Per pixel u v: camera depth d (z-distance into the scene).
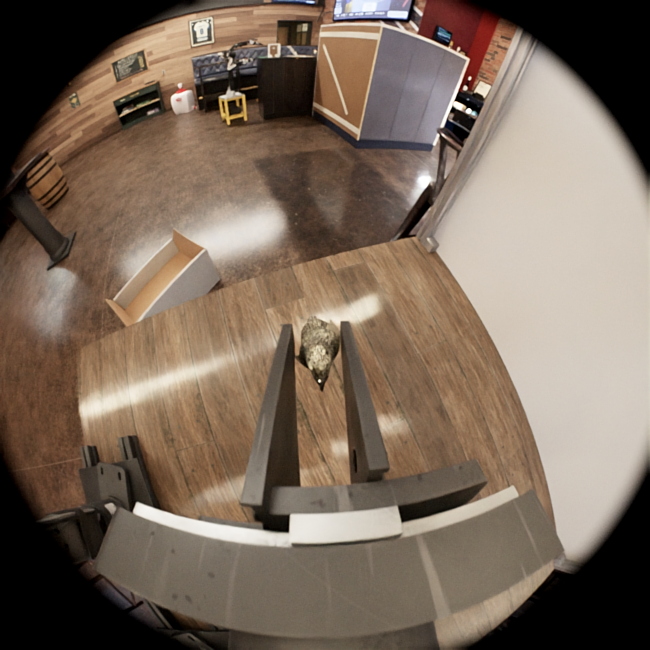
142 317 0.937
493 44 1.266
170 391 0.353
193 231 1.562
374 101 1.777
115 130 2.978
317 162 2.106
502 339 0.434
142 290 1.310
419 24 1.336
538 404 0.358
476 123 0.262
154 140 2.410
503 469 0.342
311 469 0.331
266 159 2.073
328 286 0.473
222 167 1.974
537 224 0.274
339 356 0.416
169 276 1.375
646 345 0.120
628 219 0.113
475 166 0.337
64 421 0.840
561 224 0.230
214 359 0.388
